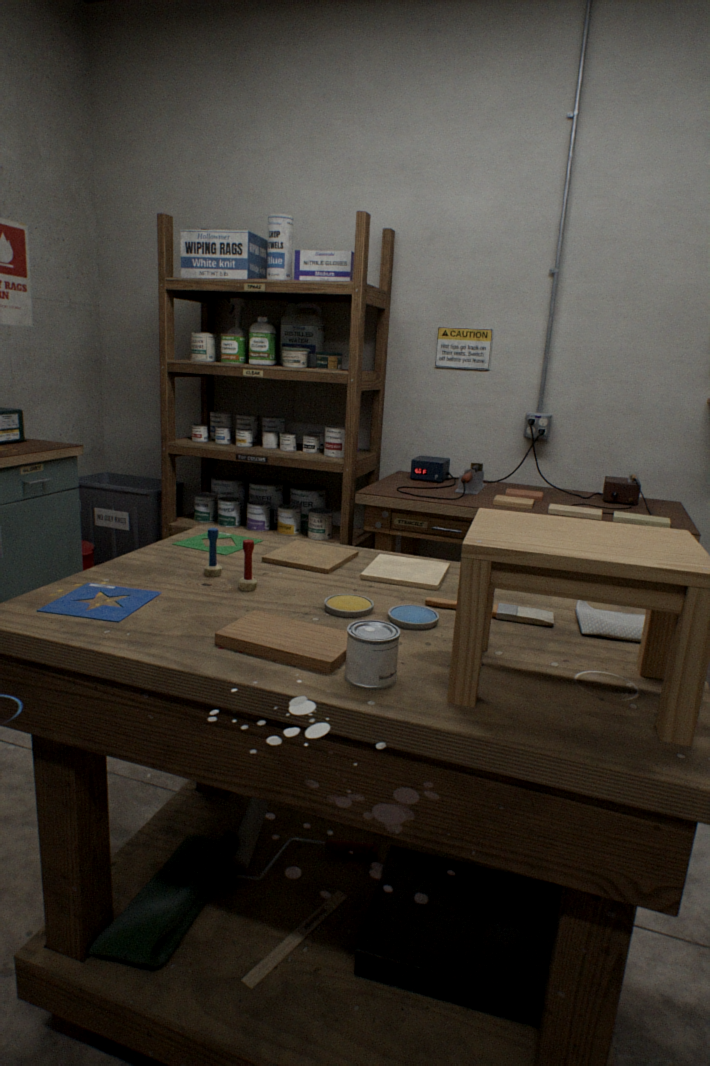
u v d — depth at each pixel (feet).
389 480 9.392
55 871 3.973
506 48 8.577
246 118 9.861
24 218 9.720
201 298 10.299
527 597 4.383
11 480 7.607
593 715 2.937
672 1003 4.749
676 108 8.129
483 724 2.812
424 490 8.819
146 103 10.314
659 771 2.552
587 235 8.740
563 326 9.073
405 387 9.962
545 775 2.651
